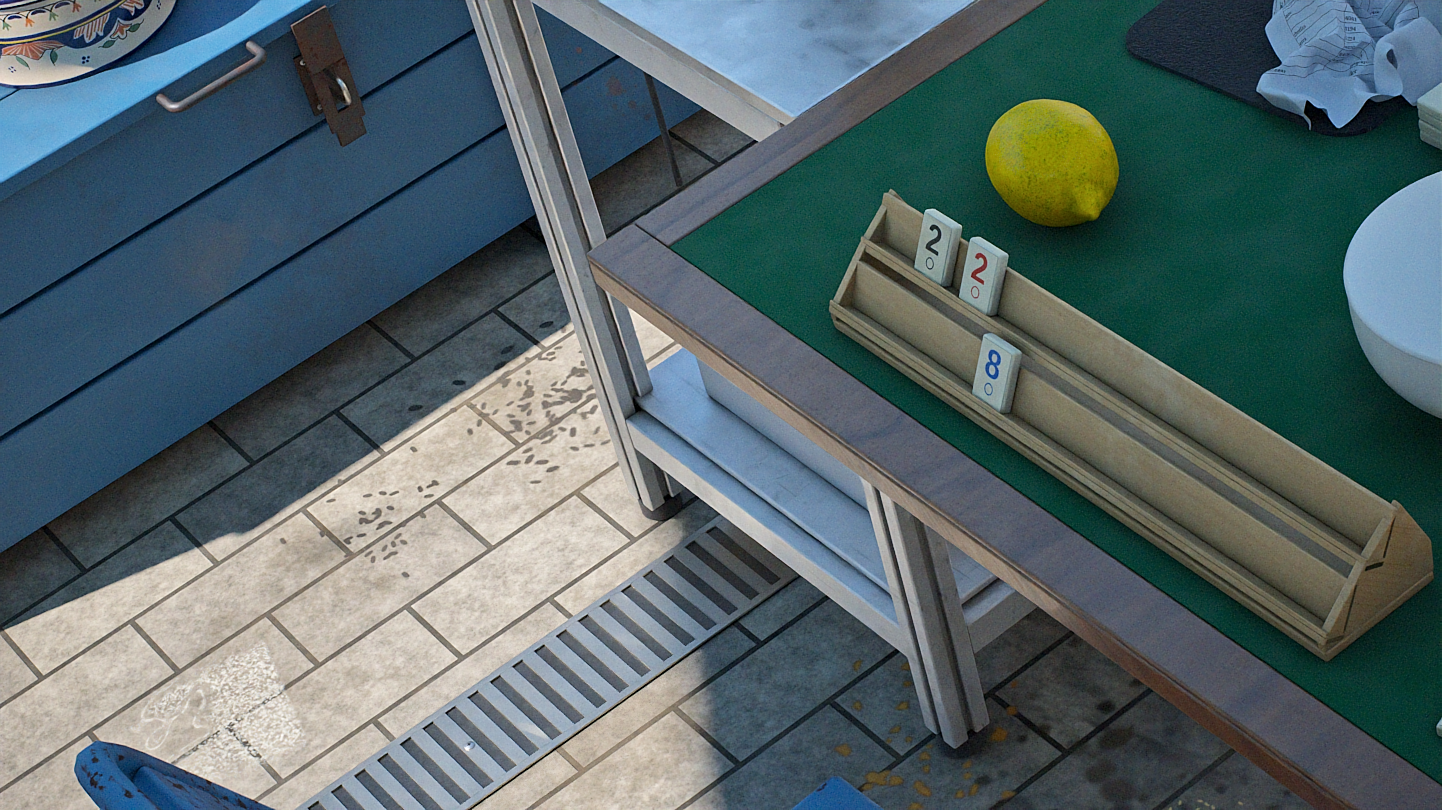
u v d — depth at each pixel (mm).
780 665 2704
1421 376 1628
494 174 3140
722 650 2734
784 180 2000
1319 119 1915
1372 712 1556
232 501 3042
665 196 3254
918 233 1830
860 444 1792
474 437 3031
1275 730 1560
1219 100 1958
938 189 1956
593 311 2703
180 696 2849
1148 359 1688
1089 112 1980
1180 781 2504
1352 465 1689
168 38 2892
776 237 1957
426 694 2777
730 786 2611
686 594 2792
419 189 3091
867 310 1856
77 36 2839
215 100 2899
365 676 2813
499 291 3197
